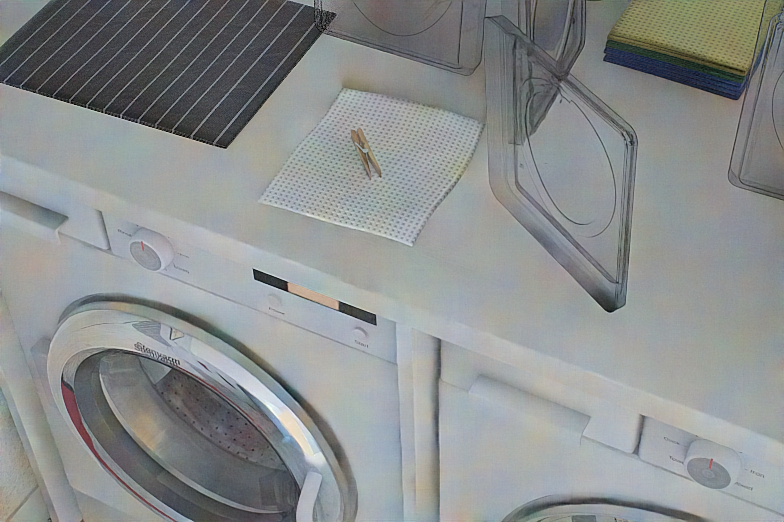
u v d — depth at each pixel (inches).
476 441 55.20
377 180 51.99
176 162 53.28
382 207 50.76
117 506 77.96
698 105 54.86
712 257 48.56
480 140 53.68
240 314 57.60
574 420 49.96
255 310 56.85
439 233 49.90
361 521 64.63
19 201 59.70
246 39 58.78
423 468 57.75
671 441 48.72
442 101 55.56
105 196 52.25
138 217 52.09
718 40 55.22
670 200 50.81
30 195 59.26
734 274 47.91
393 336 52.87
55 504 79.71
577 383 45.58
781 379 44.39
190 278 57.35
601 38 58.38
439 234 49.86
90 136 54.62
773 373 44.58
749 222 49.81
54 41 59.01
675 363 45.03
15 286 66.01
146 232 56.00
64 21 60.07
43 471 77.31
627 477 51.75
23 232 62.07
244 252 50.13
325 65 57.59
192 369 59.08
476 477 57.02
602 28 58.91
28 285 65.28
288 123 54.83
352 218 50.41
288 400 59.28
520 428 53.07
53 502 79.43
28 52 58.46
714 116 54.32
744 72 54.10
